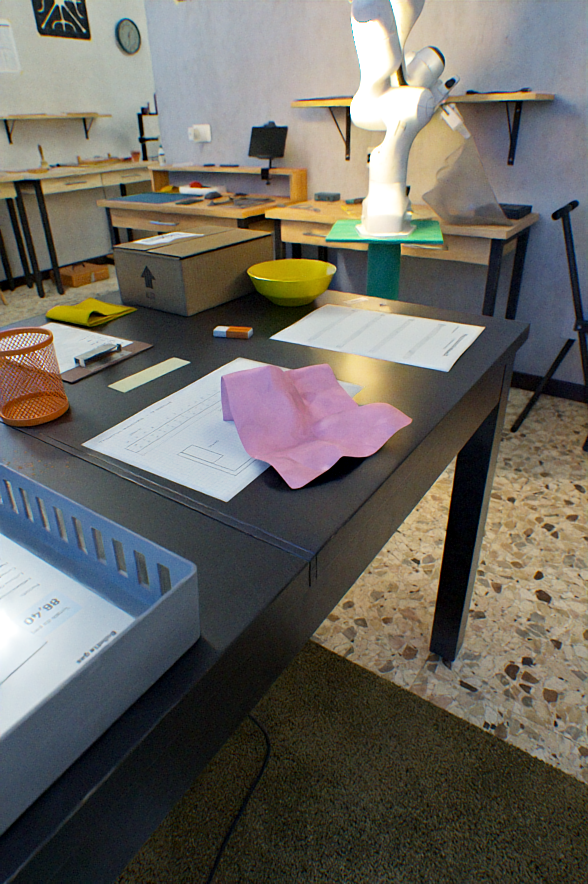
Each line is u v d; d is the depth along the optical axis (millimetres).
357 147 2477
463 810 988
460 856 928
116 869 357
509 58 2024
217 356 861
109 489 560
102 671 315
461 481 1048
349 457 602
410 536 1656
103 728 332
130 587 430
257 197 2746
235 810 998
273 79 2564
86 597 428
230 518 516
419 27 2144
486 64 2071
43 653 383
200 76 2772
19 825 293
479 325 957
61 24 4031
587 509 1743
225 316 1031
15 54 3829
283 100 2580
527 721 1142
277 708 1172
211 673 380
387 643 1324
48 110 4114
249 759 1076
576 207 2014
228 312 1051
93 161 4221
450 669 1256
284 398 637
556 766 1062
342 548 516
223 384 635
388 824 971
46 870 292
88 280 4267
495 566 1537
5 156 3949
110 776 316
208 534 497
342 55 2348
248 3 2482
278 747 1096
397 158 1621
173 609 356
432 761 1065
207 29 2645
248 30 2534
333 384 709
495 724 1139
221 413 695
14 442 646
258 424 616
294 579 449
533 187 2153
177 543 487
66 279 4207
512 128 2106
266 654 456
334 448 587
